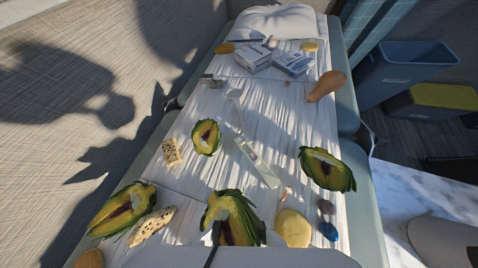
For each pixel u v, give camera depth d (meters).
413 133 0.973
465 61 0.766
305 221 0.209
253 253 0.094
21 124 0.197
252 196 0.246
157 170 0.302
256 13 0.517
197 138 0.288
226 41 0.571
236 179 0.267
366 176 0.239
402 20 0.679
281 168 0.265
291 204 0.231
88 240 0.251
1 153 0.186
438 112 0.889
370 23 0.567
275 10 0.515
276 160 0.275
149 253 0.095
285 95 0.363
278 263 0.086
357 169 0.247
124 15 0.292
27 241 0.228
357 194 0.227
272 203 0.236
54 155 0.236
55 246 0.265
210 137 0.271
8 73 0.179
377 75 0.763
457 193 0.335
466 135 0.915
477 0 0.561
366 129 0.297
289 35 0.485
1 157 0.187
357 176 0.241
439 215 0.313
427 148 0.909
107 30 0.269
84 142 0.273
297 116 0.323
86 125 0.270
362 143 0.294
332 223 0.210
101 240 0.248
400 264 0.289
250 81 0.414
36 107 0.206
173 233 0.234
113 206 0.224
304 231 0.202
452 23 0.642
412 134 0.970
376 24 0.568
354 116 0.304
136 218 0.218
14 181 0.202
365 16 0.547
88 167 0.289
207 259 0.087
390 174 0.377
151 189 0.258
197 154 0.309
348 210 0.217
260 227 0.133
